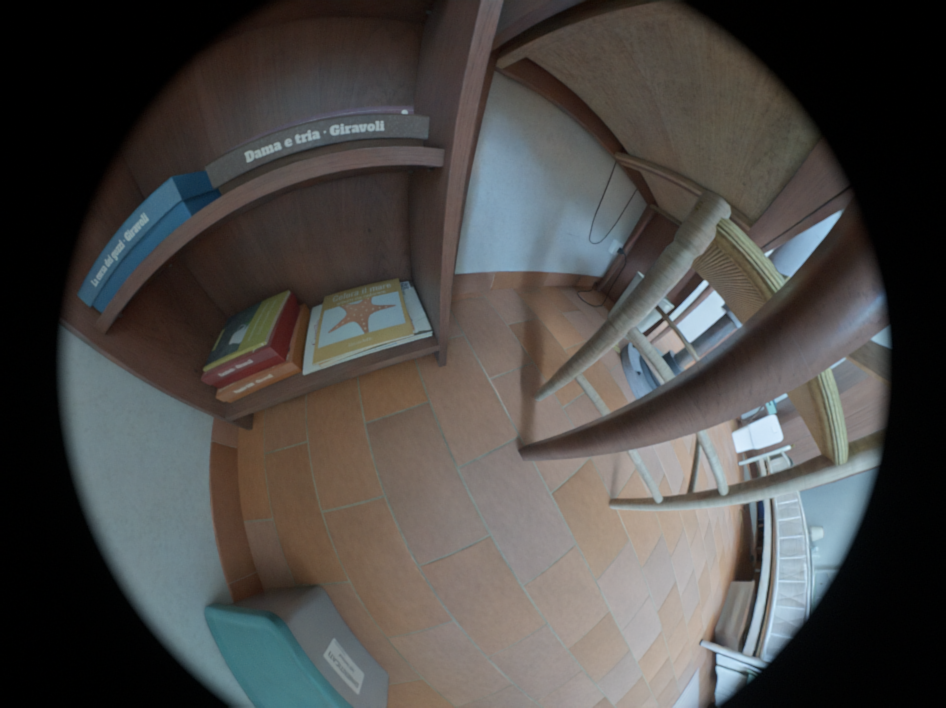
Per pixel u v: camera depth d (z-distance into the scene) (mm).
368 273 346
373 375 358
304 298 291
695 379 55
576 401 416
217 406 118
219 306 132
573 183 318
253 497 130
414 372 382
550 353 492
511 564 195
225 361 119
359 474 245
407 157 84
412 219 263
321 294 314
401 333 297
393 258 349
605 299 794
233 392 145
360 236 265
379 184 197
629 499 228
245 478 141
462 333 471
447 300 243
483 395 382
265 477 168
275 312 187
